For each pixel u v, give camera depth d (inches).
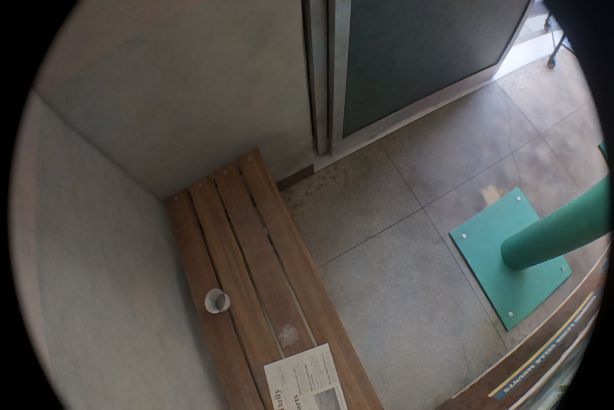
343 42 33.16
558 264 45.11
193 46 23.61
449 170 53.64
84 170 22.97
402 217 51.00
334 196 53.42
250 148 39.46
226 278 31.88
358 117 49.49
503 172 52.70
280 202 34.73
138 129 27.56
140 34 20.31
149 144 29.90
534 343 35.57
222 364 28.66
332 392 26.87
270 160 44.27
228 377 28.17
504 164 53.30
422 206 51.46
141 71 22.88
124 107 24.72
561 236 32.59
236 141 36.86
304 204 53.27
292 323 29.69
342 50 34.19
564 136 54.74
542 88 59.72
